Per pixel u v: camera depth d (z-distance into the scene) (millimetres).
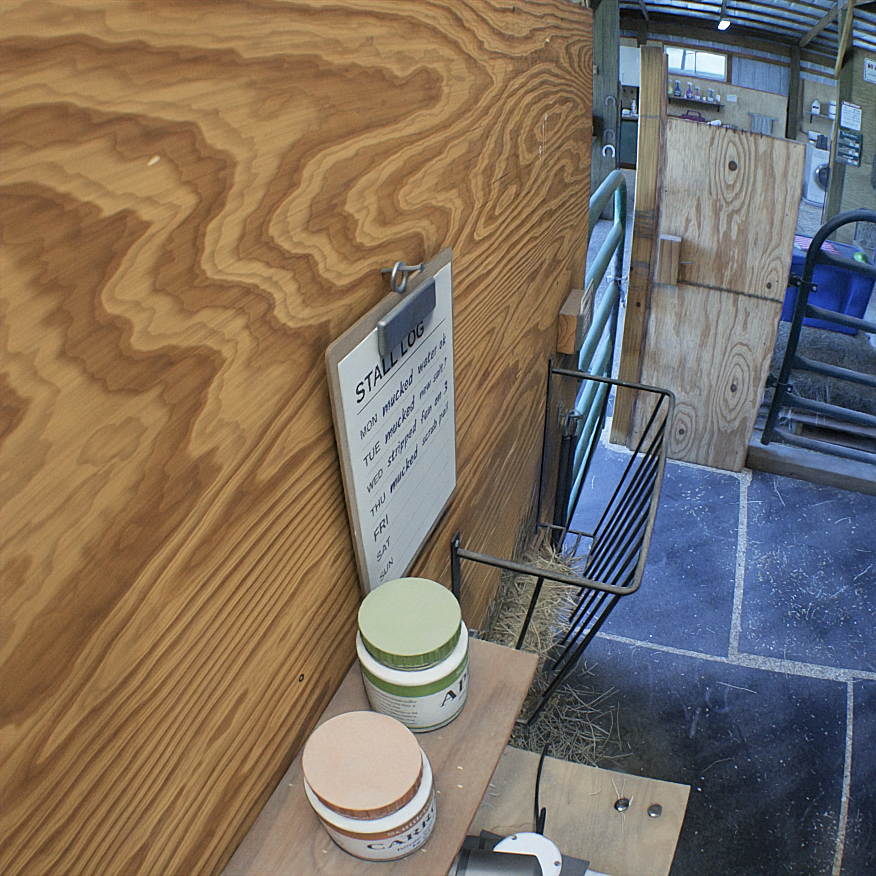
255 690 440
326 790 374
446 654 493
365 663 501
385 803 366
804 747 1697
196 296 314
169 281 292
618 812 893
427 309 545
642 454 3087
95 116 216
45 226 211
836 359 2903
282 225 370
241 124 308
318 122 374
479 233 712
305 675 516
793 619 2170
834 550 2445
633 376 2915
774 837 1444
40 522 239
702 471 2959
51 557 247
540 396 1228
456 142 593
